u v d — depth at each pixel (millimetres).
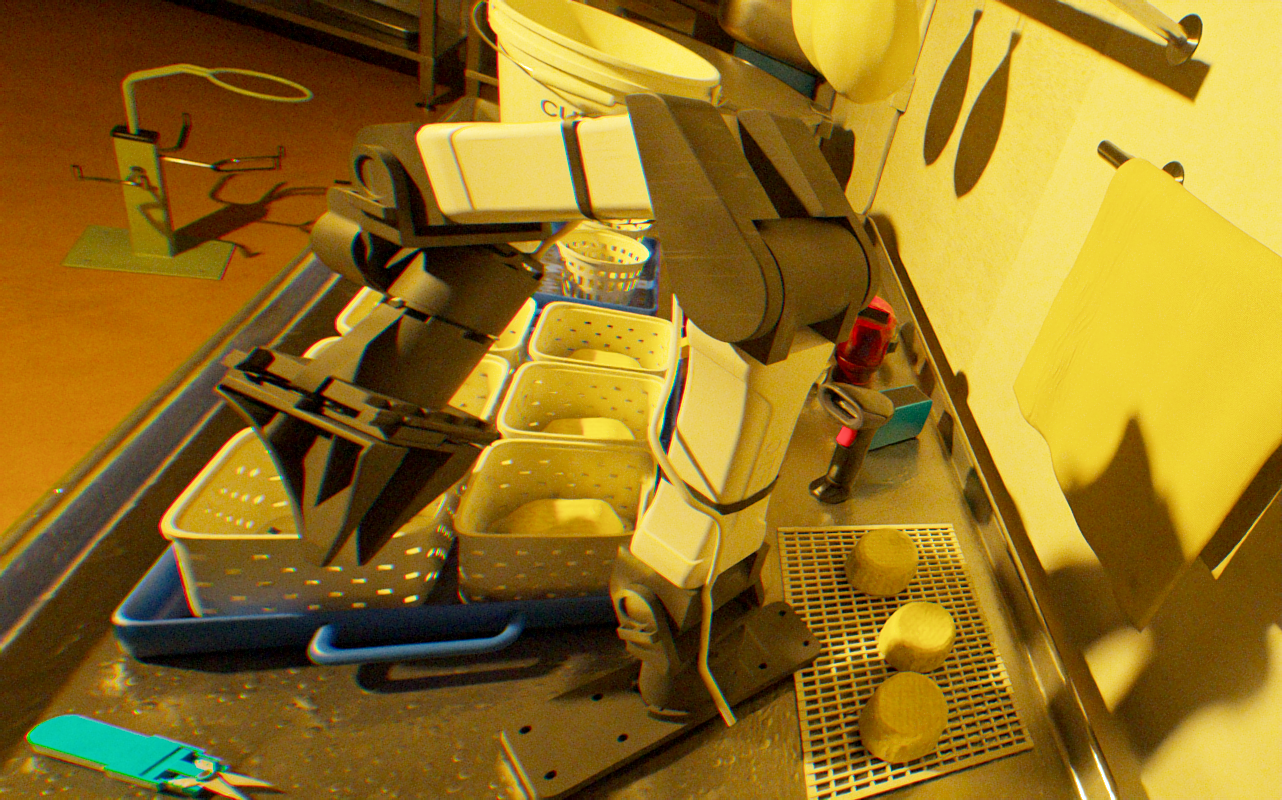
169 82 2003
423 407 397
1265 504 456
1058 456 621
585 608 494
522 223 441
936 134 1352
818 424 841
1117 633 678
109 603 390
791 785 483
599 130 331
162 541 426
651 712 461
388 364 387
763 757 490
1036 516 836
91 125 1723
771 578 620
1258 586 543
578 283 784
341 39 2715
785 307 326
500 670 456
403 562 429
